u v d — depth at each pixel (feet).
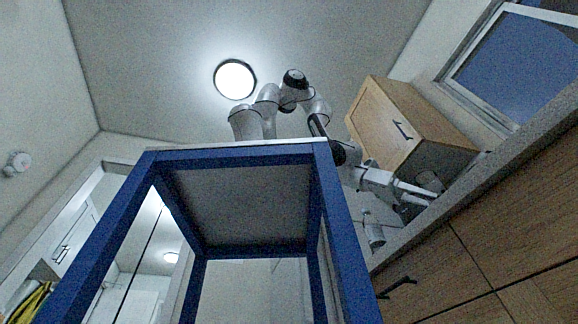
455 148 3.520
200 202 1.936
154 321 13.541
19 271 4.507
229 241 2.364
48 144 5.589
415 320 1.926
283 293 4.028
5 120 4.463
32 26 4.660
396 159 3.863
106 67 6.209
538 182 1.316
